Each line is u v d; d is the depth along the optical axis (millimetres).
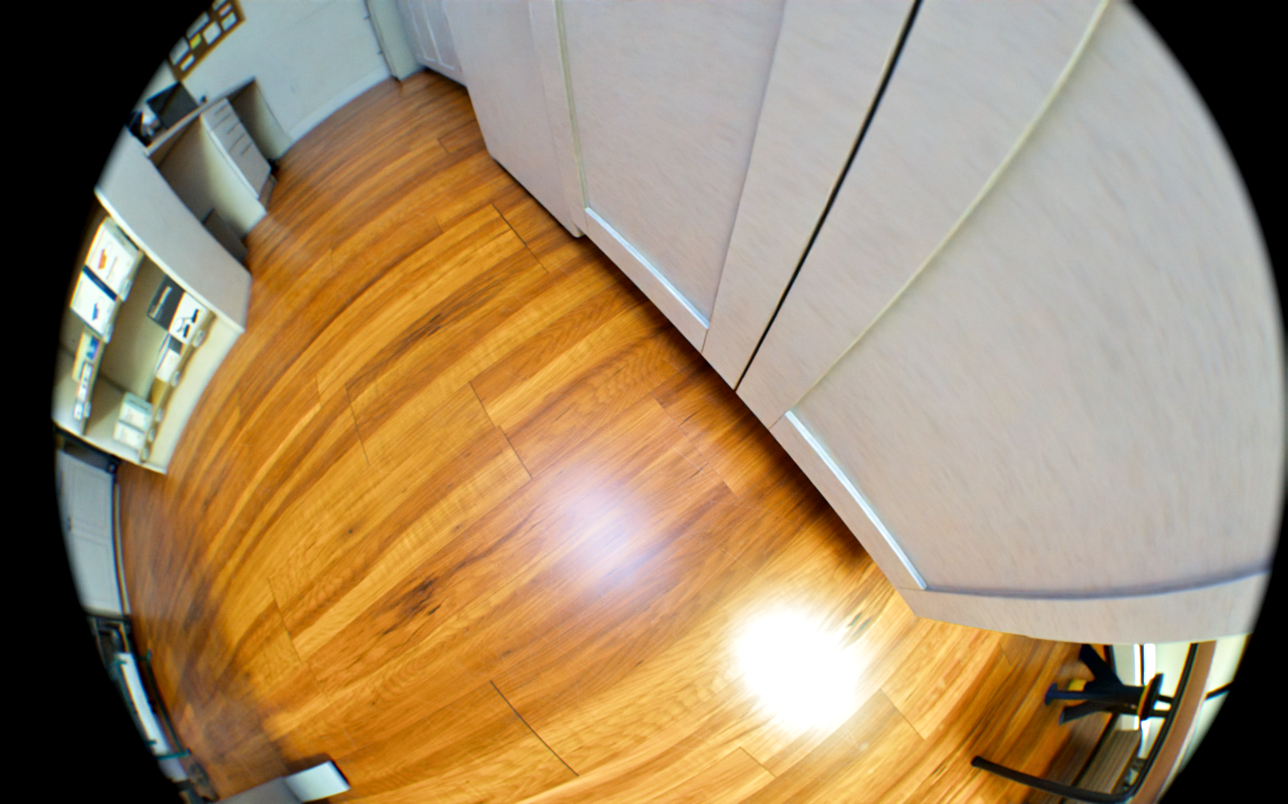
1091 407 86
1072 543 115
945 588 261
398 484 449
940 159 93
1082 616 105
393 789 261
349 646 353
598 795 319
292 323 535
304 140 992
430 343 525
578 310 552
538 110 341
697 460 485
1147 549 59
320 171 779
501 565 427
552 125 325
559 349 528
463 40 324
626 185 316
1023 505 147
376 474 450
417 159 723
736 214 230
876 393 226
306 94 811
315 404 478
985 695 358
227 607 300
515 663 384
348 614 371
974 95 60
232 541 359
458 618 397
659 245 347
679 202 271
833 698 381
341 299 555
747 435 499
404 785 271
